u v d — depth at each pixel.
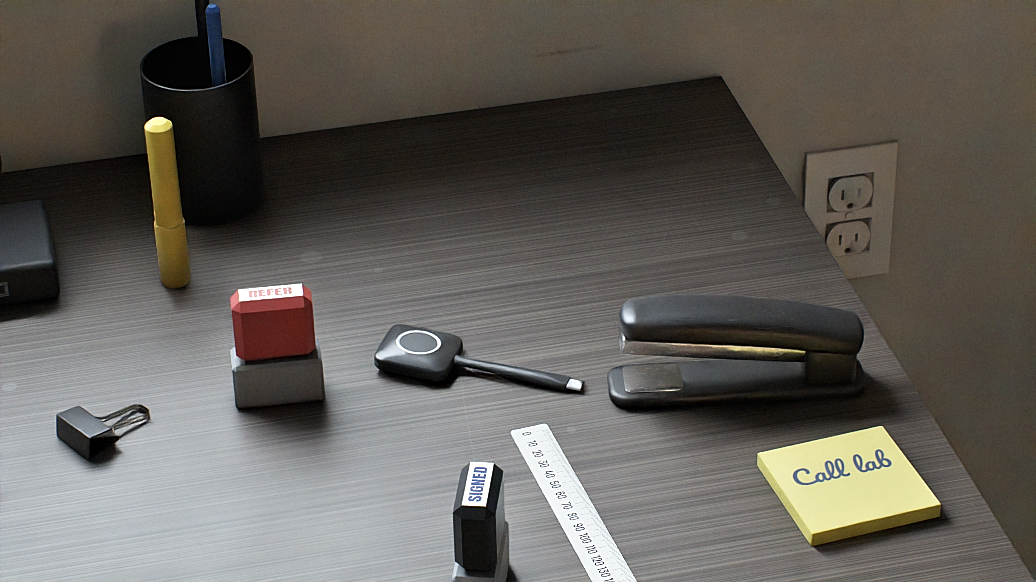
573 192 1.715
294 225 1.688
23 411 1.526
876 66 1.869
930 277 1.984
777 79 1.855
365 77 1.778
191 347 1.576
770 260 1.643
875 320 1.994
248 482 1.465
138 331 1.592
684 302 1.500
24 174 1.748
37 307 1.616
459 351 1.555
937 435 1.488
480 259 1.650
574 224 1.682
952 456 1.472
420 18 1.763
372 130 1.787
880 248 1.951
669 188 1.717
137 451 1.491
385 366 1.542
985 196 1.954
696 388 1.517
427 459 1.480
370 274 1.639
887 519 1.416
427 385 1.539
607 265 1.642
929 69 1.880
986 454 2.094
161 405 1.528
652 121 1.790
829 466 1.452
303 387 1.519
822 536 1.407
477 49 1.786
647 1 1.796
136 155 1.766
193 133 1.651
